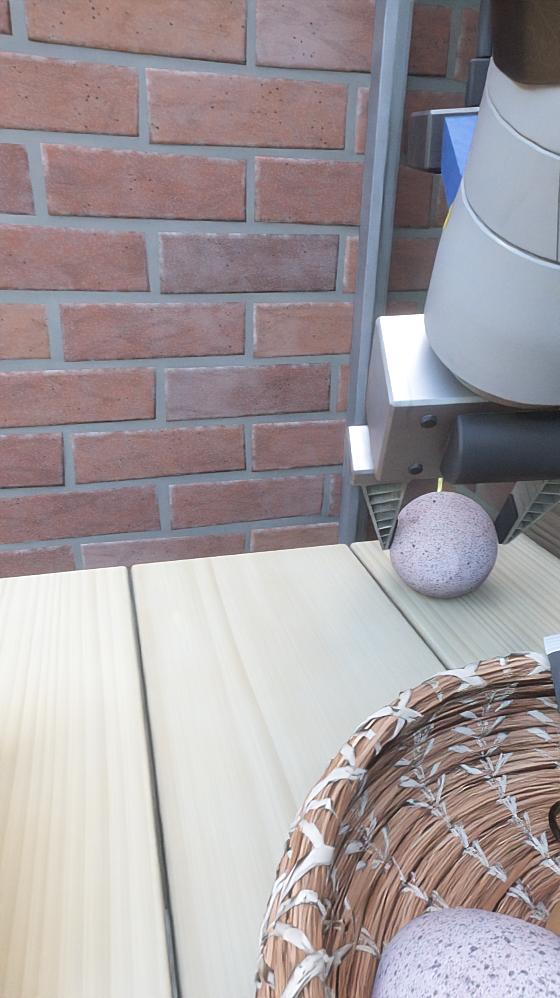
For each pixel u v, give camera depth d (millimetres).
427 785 235
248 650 325
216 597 370
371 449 287
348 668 313
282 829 230
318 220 764
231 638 334
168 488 844
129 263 731
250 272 766
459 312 206
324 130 732
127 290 741
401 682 305
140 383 781
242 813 236
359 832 210
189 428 819
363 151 750
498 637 341
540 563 418
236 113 702
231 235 747
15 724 274
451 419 244
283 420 850
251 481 869
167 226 728
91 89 662
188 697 292
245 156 722
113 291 738
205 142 705
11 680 300
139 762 256
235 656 320
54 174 679
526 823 226
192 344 781
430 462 268
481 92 294
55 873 213
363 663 317
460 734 244
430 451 261
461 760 242
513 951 131
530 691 249
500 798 235
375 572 403
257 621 348
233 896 207
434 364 244
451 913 151
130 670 308
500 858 216
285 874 167
